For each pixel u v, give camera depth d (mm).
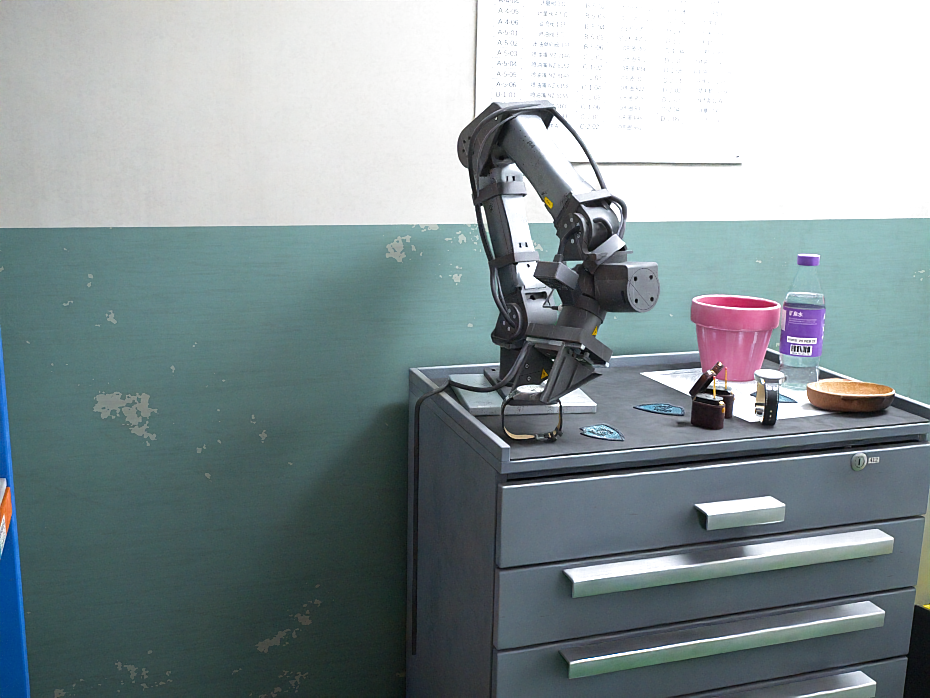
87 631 1564
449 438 1433
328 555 1669
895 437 1459
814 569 1439
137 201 1448
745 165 1765
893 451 1438
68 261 1436
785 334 1584
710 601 1390
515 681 1313
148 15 1399
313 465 1625
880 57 1806
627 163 1689
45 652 1550
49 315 1444
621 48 1636
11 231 1403
